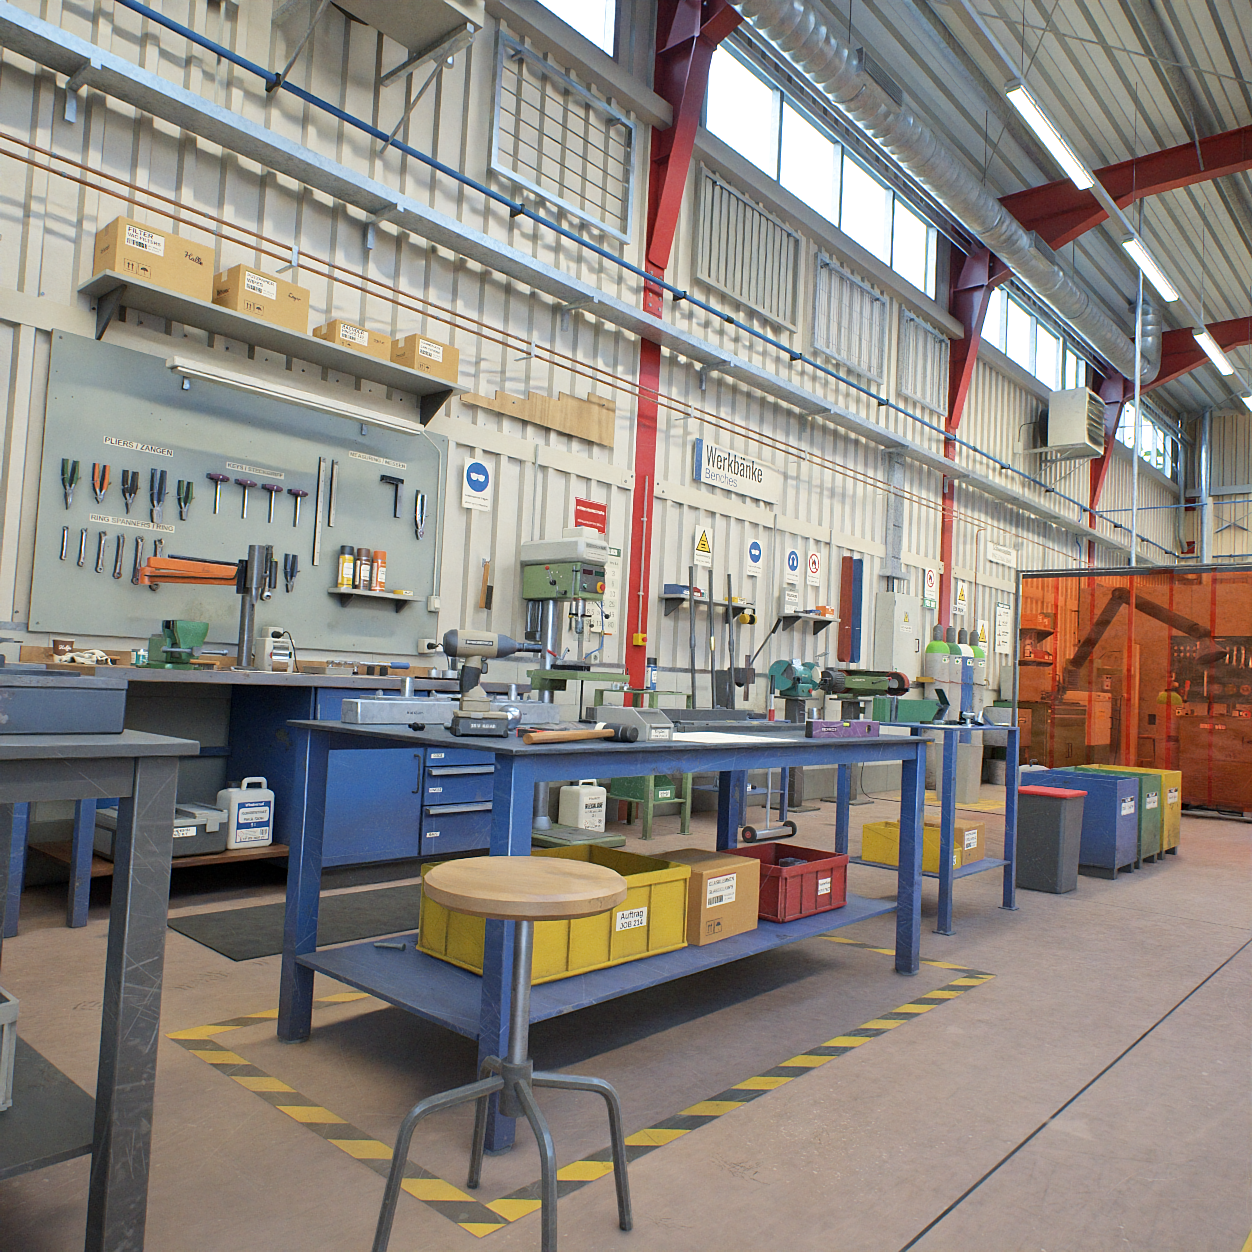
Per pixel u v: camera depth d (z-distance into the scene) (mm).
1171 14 7486
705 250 6989
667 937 2550
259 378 4528
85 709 1467
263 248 4546
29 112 3848
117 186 4094
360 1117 2003
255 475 4495
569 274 6094
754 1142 1980
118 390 4046
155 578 3966
